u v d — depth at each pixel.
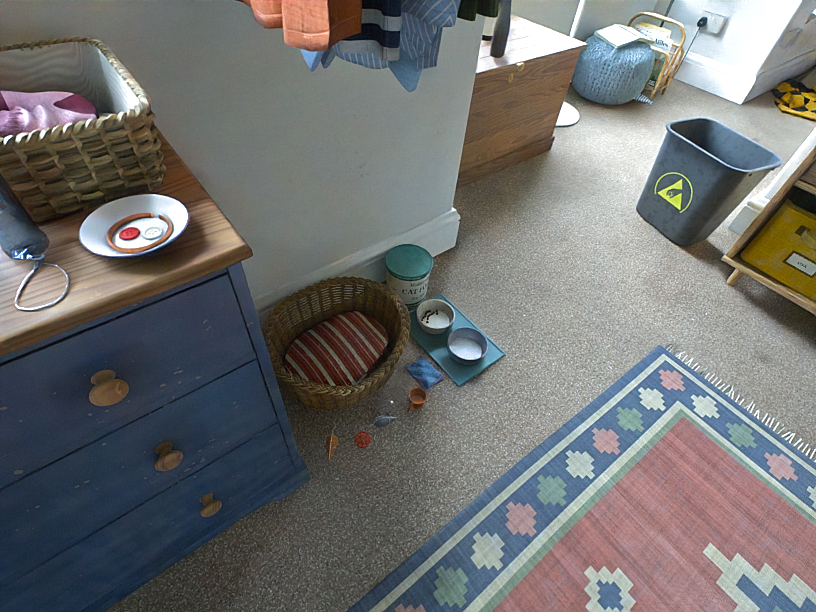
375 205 1.294
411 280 1.363
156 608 0.878
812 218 1.340
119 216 0.498
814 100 2.885
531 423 1.206
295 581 0.925
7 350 0.404
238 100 0.858
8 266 0.454
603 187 2.039
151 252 0.455
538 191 1.980
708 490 1.109
